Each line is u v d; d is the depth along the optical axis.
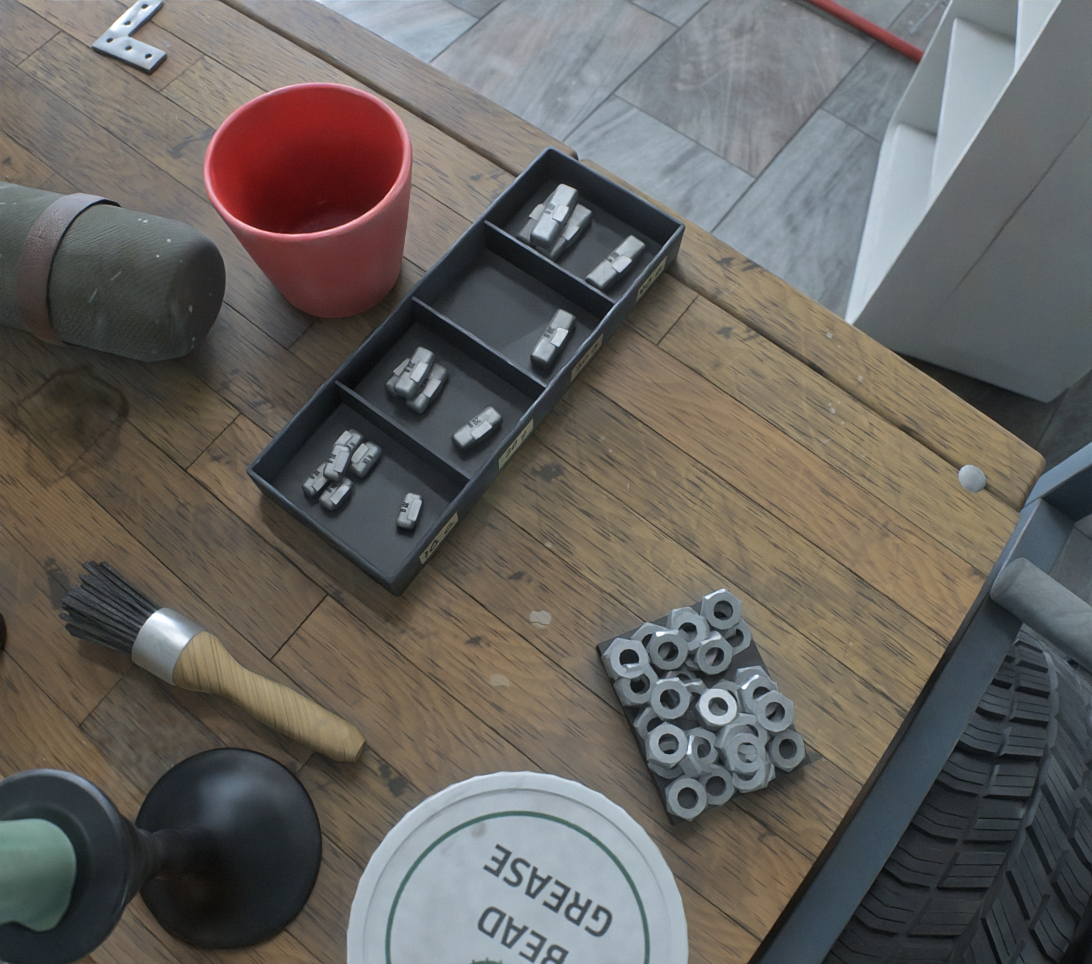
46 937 0.224
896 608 0.441
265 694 0.402
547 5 1.752
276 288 0.507
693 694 0.414
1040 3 0.973
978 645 0.501
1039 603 0.479
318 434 0.471
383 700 0.424
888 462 0.469
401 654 0.433
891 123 1.584
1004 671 0.646
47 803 0.237
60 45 0.583
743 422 0.477
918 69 1.454
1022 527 0.529
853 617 0.439
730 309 0.504
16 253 0.430
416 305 0.476
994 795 0.570
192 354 0.491
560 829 0.324
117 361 0.490
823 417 0.479
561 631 0.436
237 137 0.440
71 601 0.406
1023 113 0.918
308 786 0.409
